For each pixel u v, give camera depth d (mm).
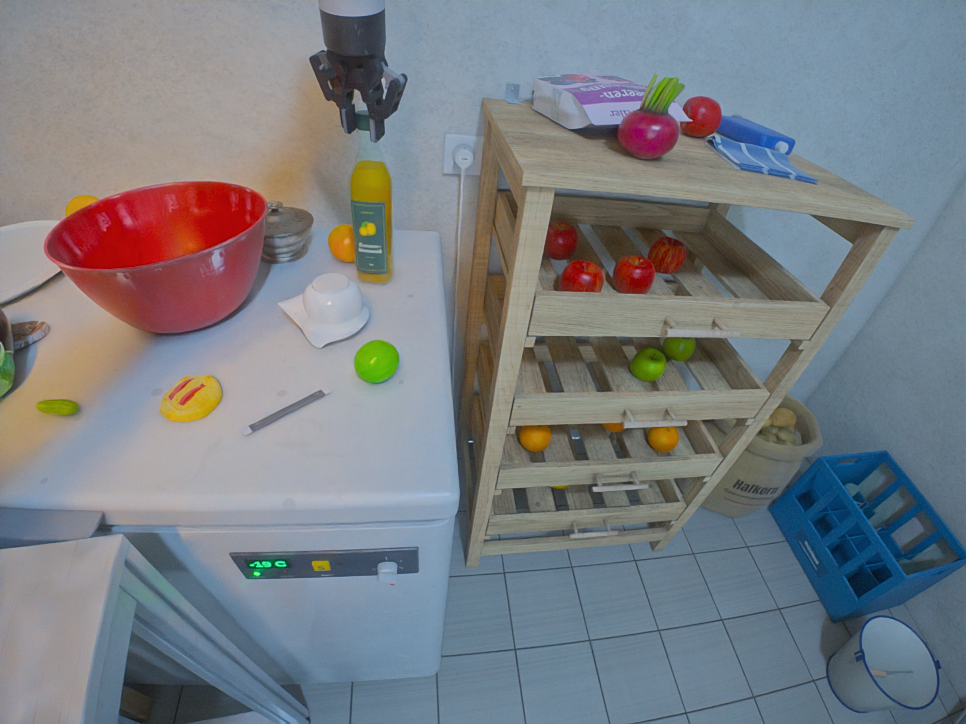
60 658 270
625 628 1147
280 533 471
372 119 565
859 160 1018
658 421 814
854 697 966
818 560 1252
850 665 980
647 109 571
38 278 614
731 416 898
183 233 678
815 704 1013
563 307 657
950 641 1065
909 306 1264
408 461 482
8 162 783
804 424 1309
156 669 803
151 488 418
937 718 969
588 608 1181
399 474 468
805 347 780
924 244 1205
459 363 1329
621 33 799
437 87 832
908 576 979
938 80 884
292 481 446
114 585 324
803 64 857
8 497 386
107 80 730
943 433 1154
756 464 1250
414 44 777
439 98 846
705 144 760
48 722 239
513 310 648
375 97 543
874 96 909
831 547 1278
